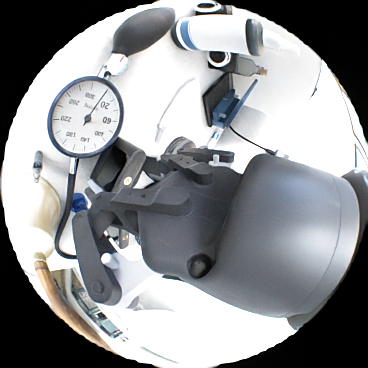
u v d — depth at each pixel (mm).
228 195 63
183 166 82
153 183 228
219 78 208
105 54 59
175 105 173
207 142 345
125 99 109
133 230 74
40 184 66
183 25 66
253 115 392
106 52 58
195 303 335
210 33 66
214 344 243
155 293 390
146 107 136
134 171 108
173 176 85
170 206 51
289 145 332
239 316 270
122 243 148
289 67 116
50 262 93
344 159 226
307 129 309
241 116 407
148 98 130
